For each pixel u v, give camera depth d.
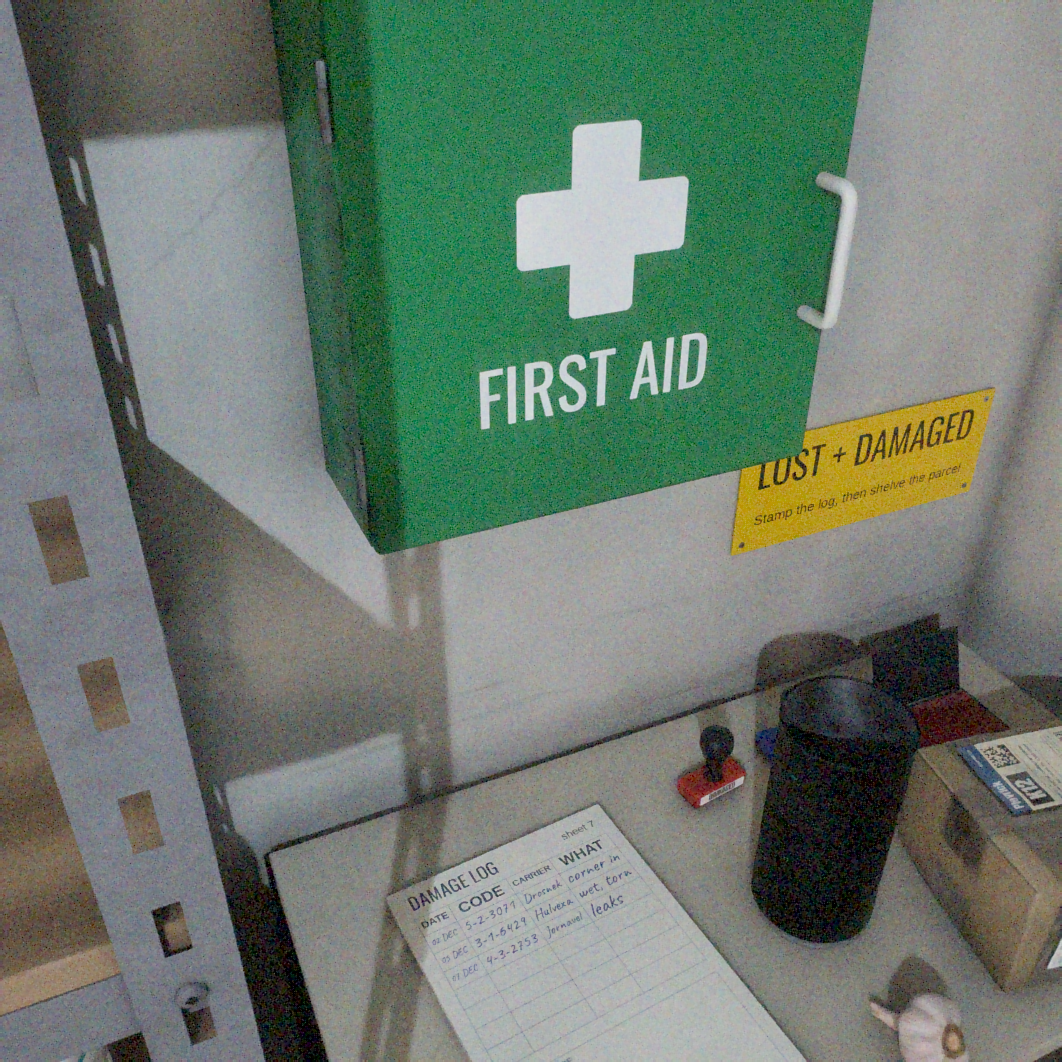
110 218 0.631
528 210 0.602
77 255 0.634
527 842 0.916
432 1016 0.785
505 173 0.585
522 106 0.570
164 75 0.606
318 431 0.760
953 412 1.036
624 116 0.598
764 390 0.747
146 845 0.367
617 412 0.702
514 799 0.967
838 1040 0.769
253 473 0.755
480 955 0.821
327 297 0.642
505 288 0.621
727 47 0.604
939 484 1.083
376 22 0.518
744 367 0.729
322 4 0.508
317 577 0.822
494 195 0.589
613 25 0.569
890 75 0.814
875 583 1.127
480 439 0.667
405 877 0.893
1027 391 1.073
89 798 0.297
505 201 0.594
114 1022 0.352
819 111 0.651
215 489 0.748
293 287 0.699
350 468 0.693
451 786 1.006
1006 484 1.130
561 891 0.872
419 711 0.939
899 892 0.880
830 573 1.086
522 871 0.890
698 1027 0.770
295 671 0.859
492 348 0.637
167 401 0.702
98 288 0.648
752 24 0.603
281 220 0.674
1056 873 0.780
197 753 0.859
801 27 0.617
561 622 0.958
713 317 0.696
